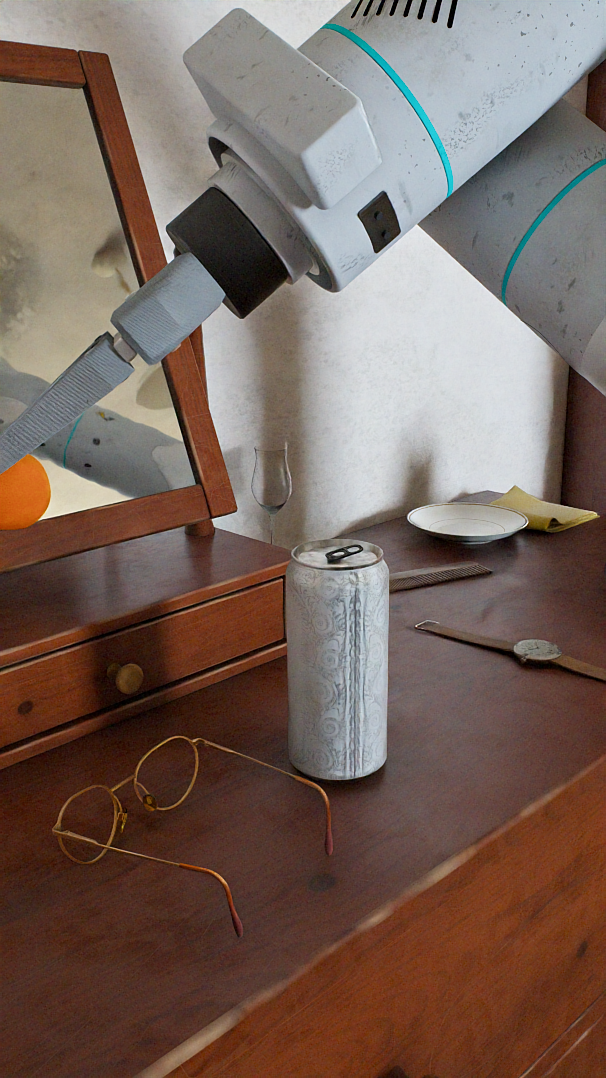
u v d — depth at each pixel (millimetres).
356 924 529
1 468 457
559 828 722
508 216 518
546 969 753
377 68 440
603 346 503
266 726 739
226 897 510
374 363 1191
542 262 511
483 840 603
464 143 462
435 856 585
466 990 672
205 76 445
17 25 808
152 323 434
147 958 505
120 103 838
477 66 445
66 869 576
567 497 1541
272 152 438
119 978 492
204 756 698
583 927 785
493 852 609
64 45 840
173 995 481
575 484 1526
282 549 869
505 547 1146
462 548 1144
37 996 481
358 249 468
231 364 1036
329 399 1149
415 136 448
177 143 937
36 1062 443
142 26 887
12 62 776
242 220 462
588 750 701
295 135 415
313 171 420
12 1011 472
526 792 650
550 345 543
